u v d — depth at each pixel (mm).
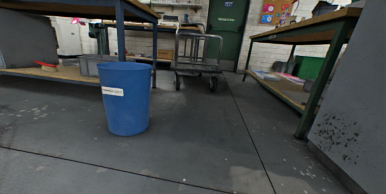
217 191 602
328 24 888
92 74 1300
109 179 612
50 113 1081
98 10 1462
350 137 680
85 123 993
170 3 3096
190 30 2803
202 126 1087
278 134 1066
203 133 1001
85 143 807
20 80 1750
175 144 866
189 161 747
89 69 1289
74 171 635
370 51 644
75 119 1031
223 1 3310
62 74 1305
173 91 1830
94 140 837
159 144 854
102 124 1000
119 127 867
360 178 619
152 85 1885
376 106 595
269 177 691
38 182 578
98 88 1705
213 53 3706
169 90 1855
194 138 938
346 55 753
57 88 1594
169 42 3628
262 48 3339
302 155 864
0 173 602
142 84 831
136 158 736
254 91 2161
